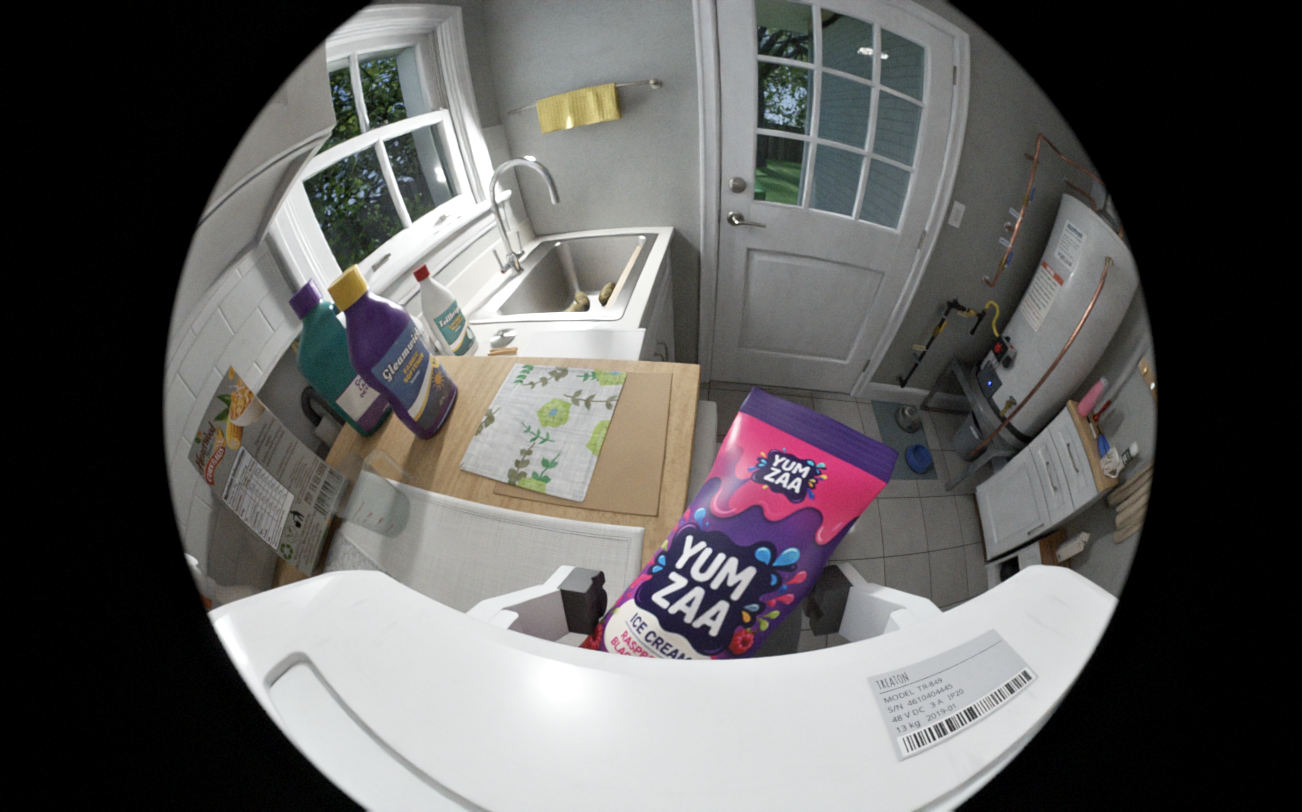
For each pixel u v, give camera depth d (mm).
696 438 403
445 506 311
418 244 619
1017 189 388
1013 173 349
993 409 907
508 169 871
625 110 714
